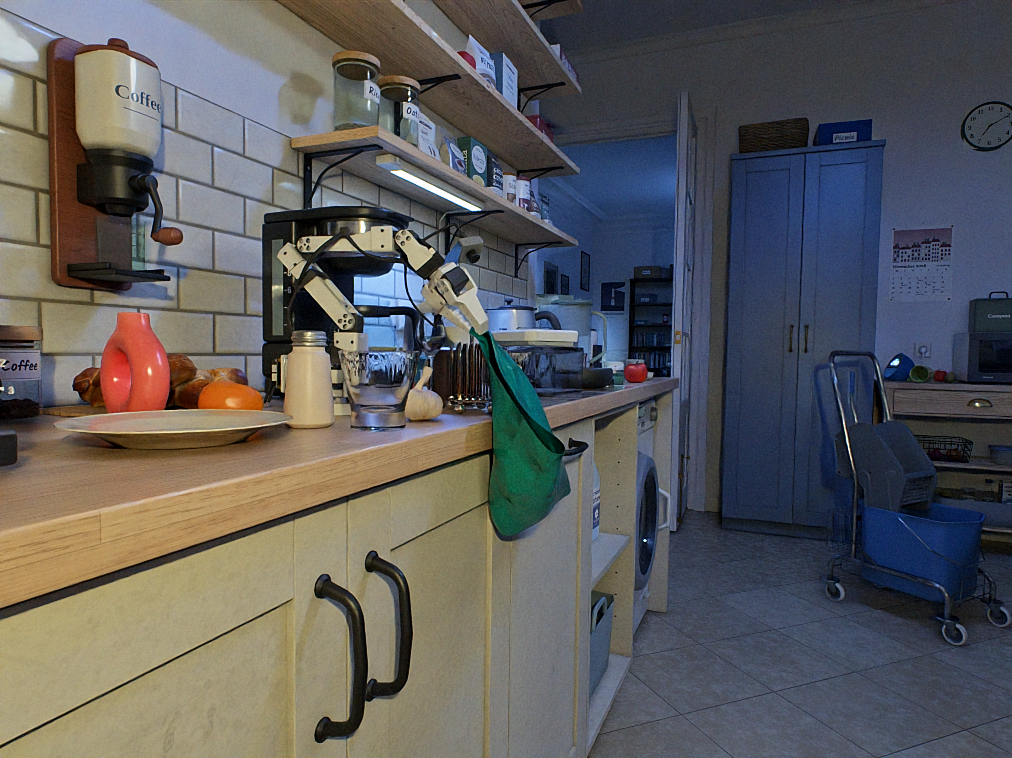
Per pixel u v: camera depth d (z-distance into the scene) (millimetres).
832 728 1720
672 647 2181
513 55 2205
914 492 2496
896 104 3613
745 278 3532
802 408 3442
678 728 1710
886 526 2447
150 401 698
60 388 935
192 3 1123
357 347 868
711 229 3995
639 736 1672
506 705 969
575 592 1324
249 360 1268
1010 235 3438
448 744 812
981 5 3445
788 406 3468
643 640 2231
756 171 3485
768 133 3533
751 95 3898
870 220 3284
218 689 468
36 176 895
